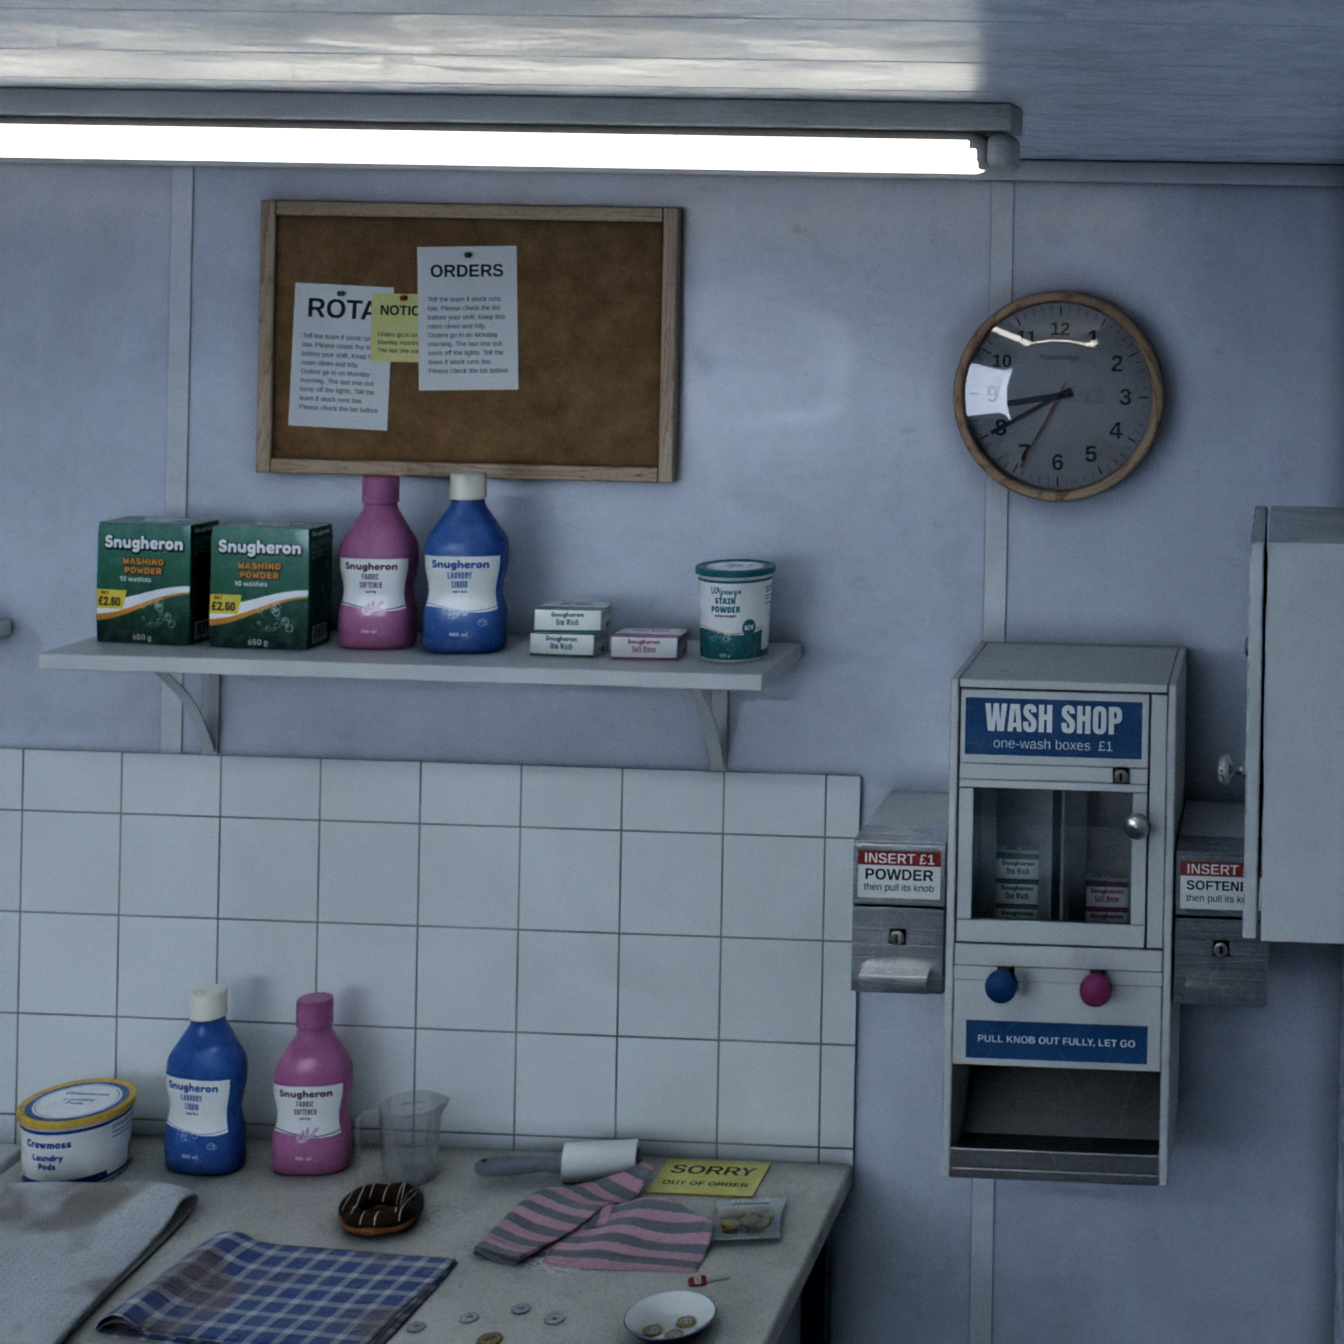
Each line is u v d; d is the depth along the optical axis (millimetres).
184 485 2878
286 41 1361
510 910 2847
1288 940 2143
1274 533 2212
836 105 1787
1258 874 2187
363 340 2852
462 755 2860
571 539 2853
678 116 1794
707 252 2845
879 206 2833
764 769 2838
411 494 2864
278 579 2717
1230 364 2808
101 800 2877
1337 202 2802
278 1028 2863
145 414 2884
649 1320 2381
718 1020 2833
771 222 2840
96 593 2886
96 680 2886
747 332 2842
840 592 2834
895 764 2829
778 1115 2828
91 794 2878
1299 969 2801
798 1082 2827
